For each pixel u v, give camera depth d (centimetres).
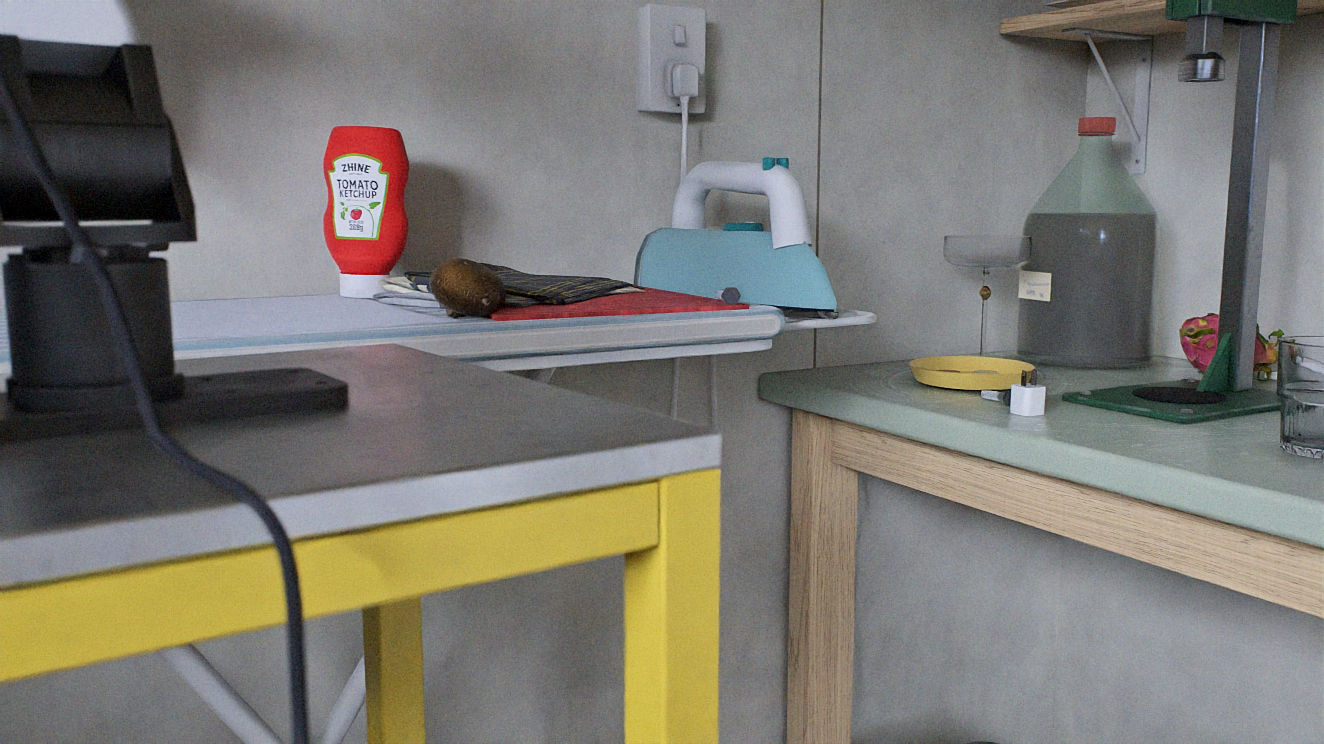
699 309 95.6
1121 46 159.0
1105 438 103.8
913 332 154.3
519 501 42.6
